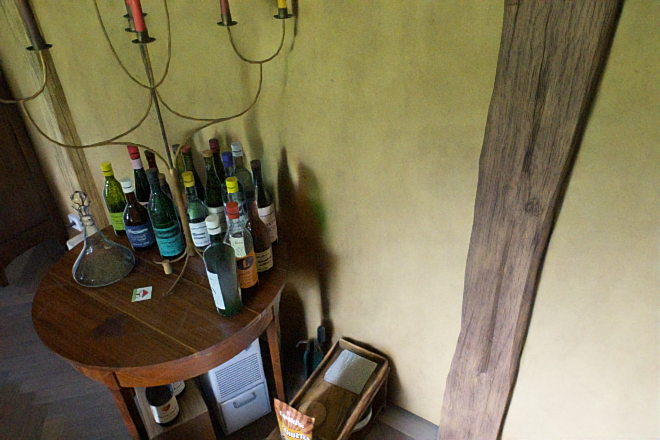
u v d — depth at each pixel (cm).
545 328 138.8
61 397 205.1
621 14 93.5
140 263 159.9
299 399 170.7
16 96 243.2
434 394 180.1
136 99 190.5
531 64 100.1
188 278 152.5
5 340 233.9
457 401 165.0
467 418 166.8
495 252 125.9
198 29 154.7
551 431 157.2
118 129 207.9
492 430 162.5
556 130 103.6
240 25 144.8
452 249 142.9
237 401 180.6
